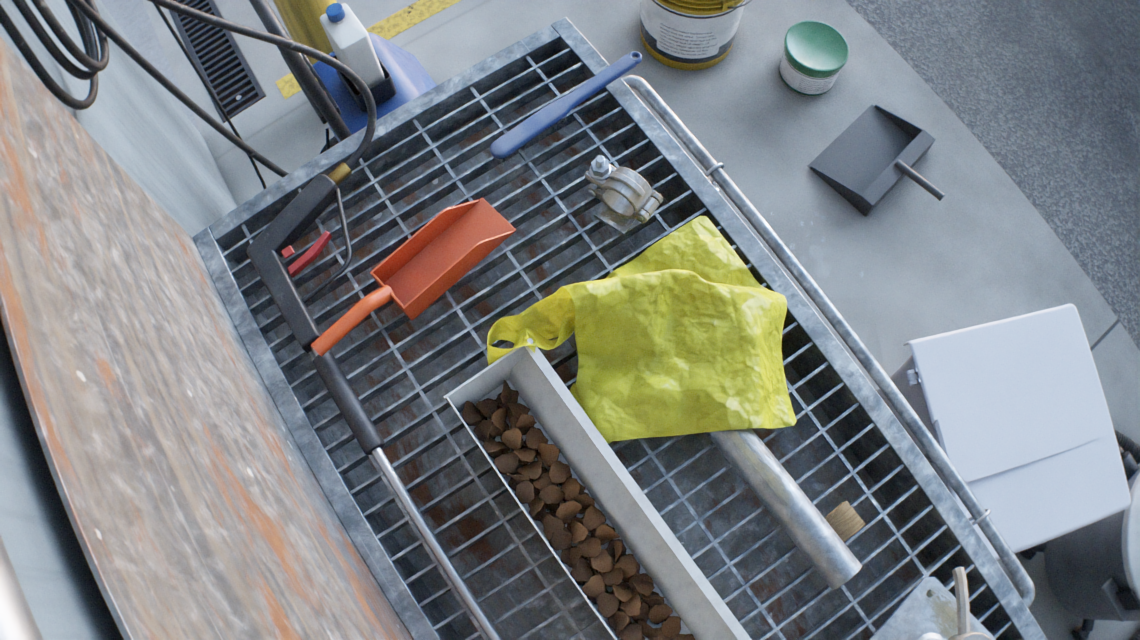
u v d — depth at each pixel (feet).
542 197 4.023
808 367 3.628
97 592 1.317
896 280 6.304
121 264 2.338
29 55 2.321
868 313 6.223
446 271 3.394
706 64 6.891
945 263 6.342
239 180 6.738
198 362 2.618
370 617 2.724
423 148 4.092
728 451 3.175
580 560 3.118
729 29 6.495
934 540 3.364
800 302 3.475
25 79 2.153
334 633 2.247
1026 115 6.799
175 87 3.395
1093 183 6.571
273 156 6.800
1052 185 6.564
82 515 1.271
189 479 1.920
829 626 3.487
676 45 6.622
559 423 3.195
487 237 3.606
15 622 0.749
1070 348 4.226
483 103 3.847
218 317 3.289
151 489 1.652
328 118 4.462
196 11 2.891
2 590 0.761
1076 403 4.117
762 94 6.868
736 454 3.154
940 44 7.050
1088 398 4.127
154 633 1.267
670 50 6.729
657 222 3.994
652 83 6.919
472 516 3.614
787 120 6.781
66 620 1.150
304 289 3.888
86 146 2.575
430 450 3.690
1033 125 6.764
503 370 3.246
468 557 3.565
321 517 2.979
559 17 7.175
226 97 7.071
